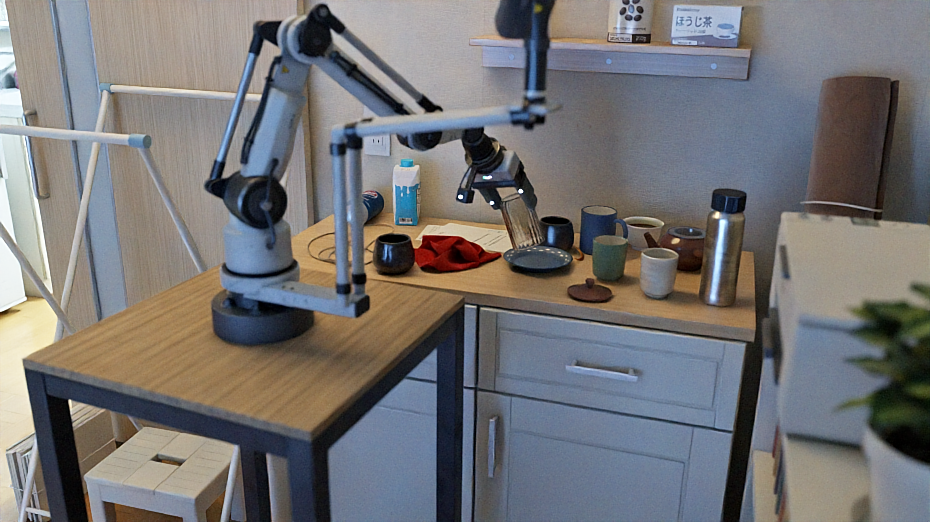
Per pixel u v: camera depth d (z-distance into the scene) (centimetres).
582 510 162.6
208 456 213.7
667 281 151.5
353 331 129.4
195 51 205.5
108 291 241.3
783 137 173.6
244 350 122.4
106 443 238.8
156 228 226.8
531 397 159.4
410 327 131.2
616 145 185.1
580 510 162.8
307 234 187.9
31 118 228.2
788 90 170.5
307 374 115.5
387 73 125.3
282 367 117.4
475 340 158.3
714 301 150.2
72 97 223.4
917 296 87.3
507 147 193.2
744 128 175.5
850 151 154.8
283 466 183.3
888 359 68.5
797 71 168.8
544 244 176.0
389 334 128.6
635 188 186.8
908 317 67.1
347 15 195.2
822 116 159.6
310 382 113.3
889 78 154.4
